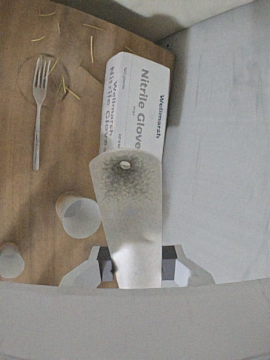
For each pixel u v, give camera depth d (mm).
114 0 388
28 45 311
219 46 393
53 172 387
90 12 440
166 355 60
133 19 459
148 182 91
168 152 526
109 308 80
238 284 88
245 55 346
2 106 312
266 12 298
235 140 373
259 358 56
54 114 366
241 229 359
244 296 81
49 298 84
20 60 310
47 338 65
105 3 401
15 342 62
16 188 353
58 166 391
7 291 85
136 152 83
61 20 329
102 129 415
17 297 82
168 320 73
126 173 89
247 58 343
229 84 380
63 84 363
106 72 398
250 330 65
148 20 456
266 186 323
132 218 104
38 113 339
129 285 143
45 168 377
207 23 414
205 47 424
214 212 410
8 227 356
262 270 320
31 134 351
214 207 410
